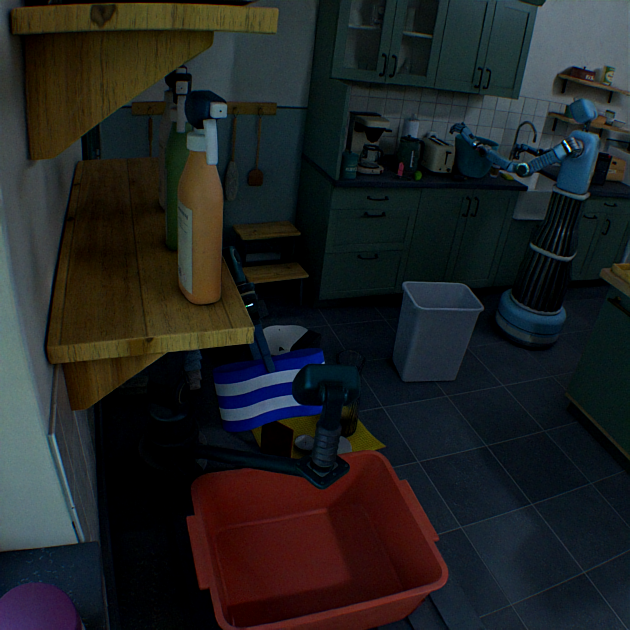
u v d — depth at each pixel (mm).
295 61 3131
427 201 3326
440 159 3344
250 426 1040
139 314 665
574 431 2762
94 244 822
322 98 3071
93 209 946
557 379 3169
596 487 2412
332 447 705
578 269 4186
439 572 811
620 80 3987
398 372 3043
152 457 1074
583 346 3543
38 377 536
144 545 943
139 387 1291
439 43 3011
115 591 837
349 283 3478
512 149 3936
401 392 2909
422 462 2474
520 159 4090
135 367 735
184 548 951
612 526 2204
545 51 3628
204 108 557
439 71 3115
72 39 487
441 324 2788
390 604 784
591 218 3853
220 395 1041
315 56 3108
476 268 3786
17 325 475
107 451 1128
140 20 438
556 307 3347
